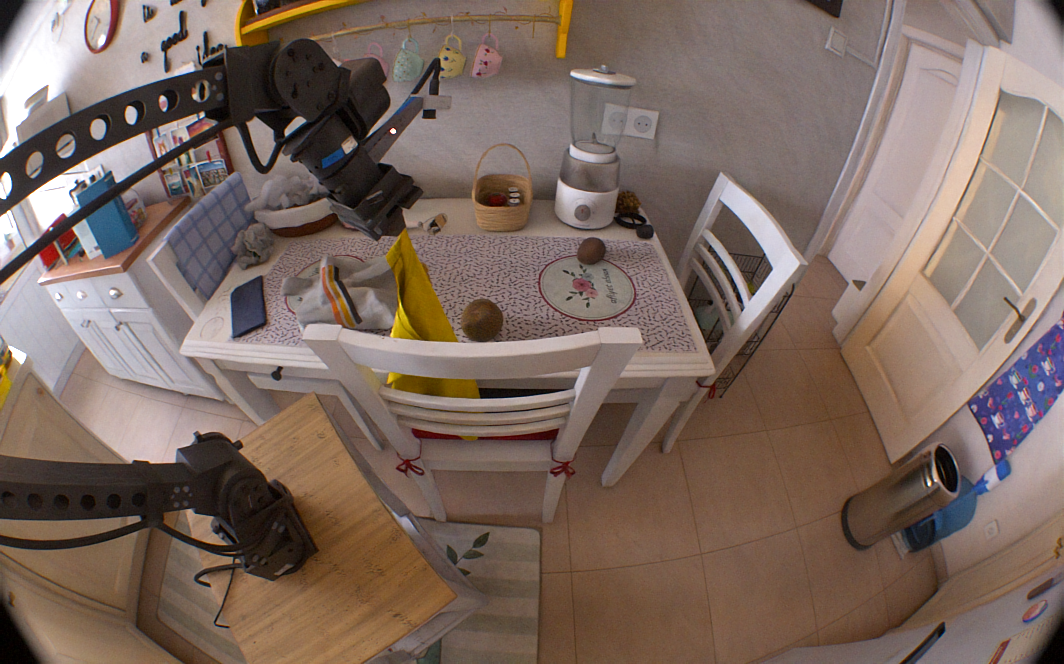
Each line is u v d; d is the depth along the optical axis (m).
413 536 0.894
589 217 0.857
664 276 0.809
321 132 0.262
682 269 1.104
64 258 0.567
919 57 1.009
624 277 0.796
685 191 1.039
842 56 0.630
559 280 0.773
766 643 0.739
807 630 0.735
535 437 0.810
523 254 0.829
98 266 0.587
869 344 1.461
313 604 0.298
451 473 1.194
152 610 0.502
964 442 0.792
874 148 1.715
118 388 1.129
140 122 0.105
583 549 1.034
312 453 0.443
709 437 1.339
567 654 0.784
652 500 1.157
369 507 0.404
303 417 0.480
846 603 0.767
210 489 0.224
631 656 0.773
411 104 0.334
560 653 0.786
